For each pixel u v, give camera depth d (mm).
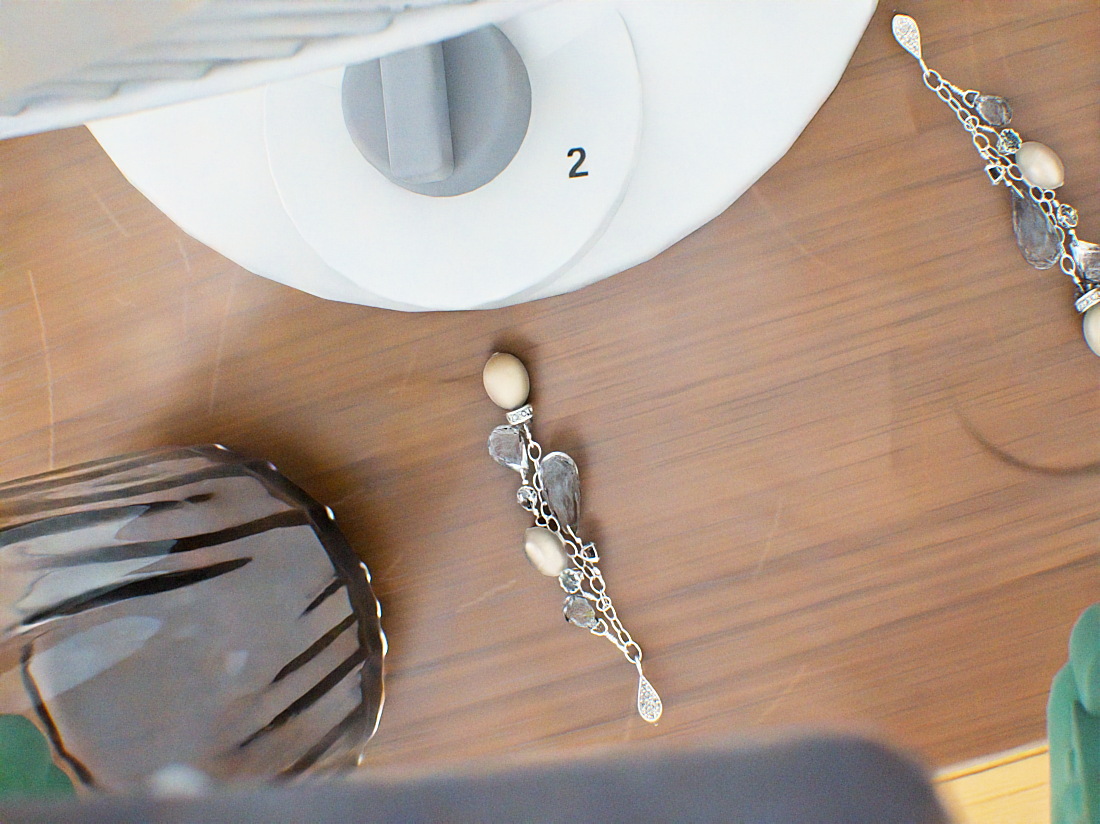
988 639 269
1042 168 257
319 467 290
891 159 269
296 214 261
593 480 281
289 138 260
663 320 277
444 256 256
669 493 278
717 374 276
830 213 271
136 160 277
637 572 280
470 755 287
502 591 285
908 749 273
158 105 123
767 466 275
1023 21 264
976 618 270
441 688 287
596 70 251
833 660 274
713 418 276
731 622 277
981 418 268
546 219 253
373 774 291
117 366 296
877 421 271
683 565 278
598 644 282
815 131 271
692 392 277
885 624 273
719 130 257
